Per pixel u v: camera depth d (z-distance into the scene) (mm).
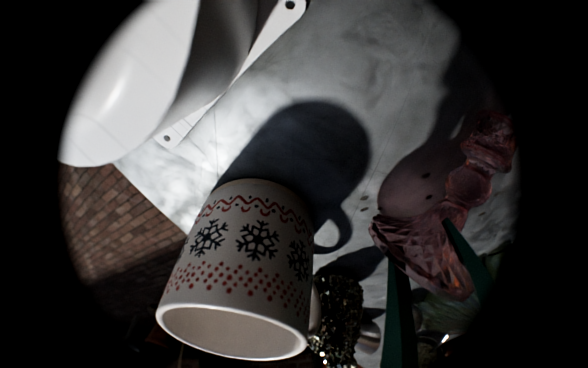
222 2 55
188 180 163
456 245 94
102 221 1496
